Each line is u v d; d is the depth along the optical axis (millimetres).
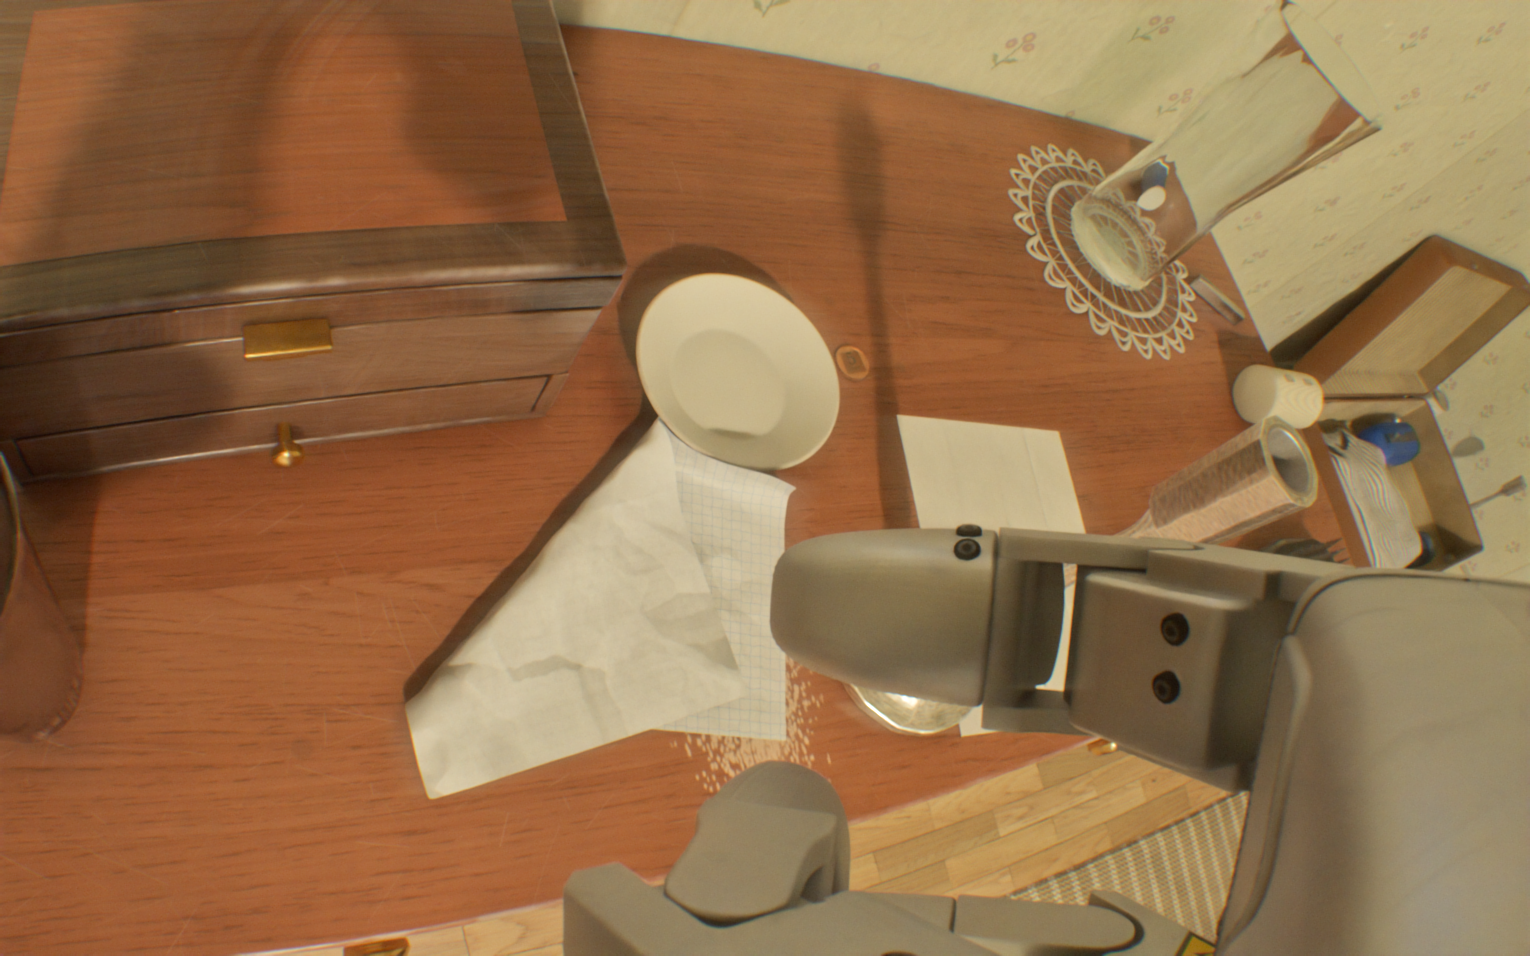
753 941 68
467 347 344
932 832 1451
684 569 428
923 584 123
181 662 312
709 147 549
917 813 1453
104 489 320
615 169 509
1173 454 639
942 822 1467
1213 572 103
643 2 547
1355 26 707
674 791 385
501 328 340
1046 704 124
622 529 417
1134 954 116
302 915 297
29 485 303
